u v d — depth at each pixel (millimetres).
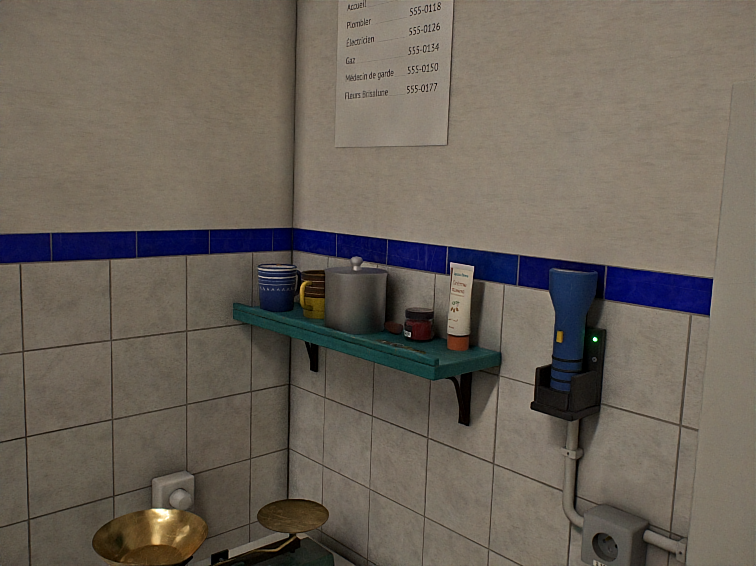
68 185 1218
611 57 976
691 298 915
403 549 1351
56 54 1180
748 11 844
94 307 1273
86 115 1224
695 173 902
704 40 884
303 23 1472
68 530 1291
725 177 750
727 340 760
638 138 955
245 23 1409
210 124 1384
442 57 1196
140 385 1351
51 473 1257
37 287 1203
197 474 1459
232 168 1428
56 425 1253
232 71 1402
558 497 1085
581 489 1054
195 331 1416
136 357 1339
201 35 1349
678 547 928
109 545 1137
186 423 1429
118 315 1305
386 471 1372
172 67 1318
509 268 1125
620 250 984
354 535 1459
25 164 1168
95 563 1334
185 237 1377
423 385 1283
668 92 921
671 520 956
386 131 1307
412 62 1248
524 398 1121
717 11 870
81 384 1274
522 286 1110
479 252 1168
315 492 1548
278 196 1511
